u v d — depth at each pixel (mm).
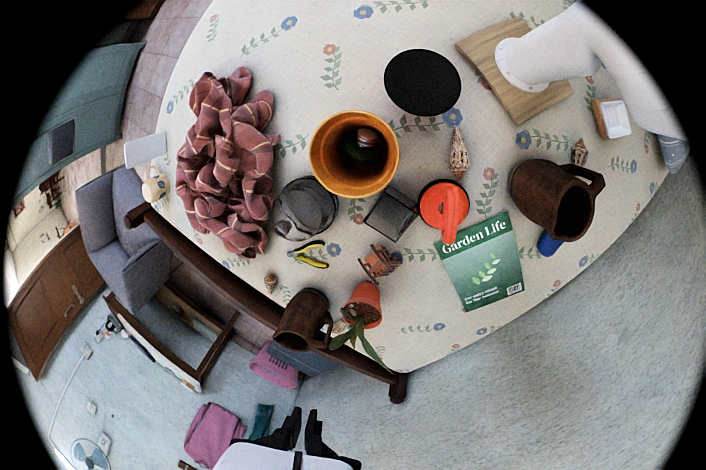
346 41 232
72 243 765
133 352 1178
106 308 1106
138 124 693
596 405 241
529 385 469
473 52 193
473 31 164
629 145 143
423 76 208
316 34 222
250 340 2094
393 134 249
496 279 500
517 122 258
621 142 157
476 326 628
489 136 306
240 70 255
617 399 190
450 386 740
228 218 456
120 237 757
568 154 260
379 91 297
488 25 141
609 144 185
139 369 1149
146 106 612
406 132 342
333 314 712
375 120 258
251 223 465
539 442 324
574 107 184
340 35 223
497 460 388
